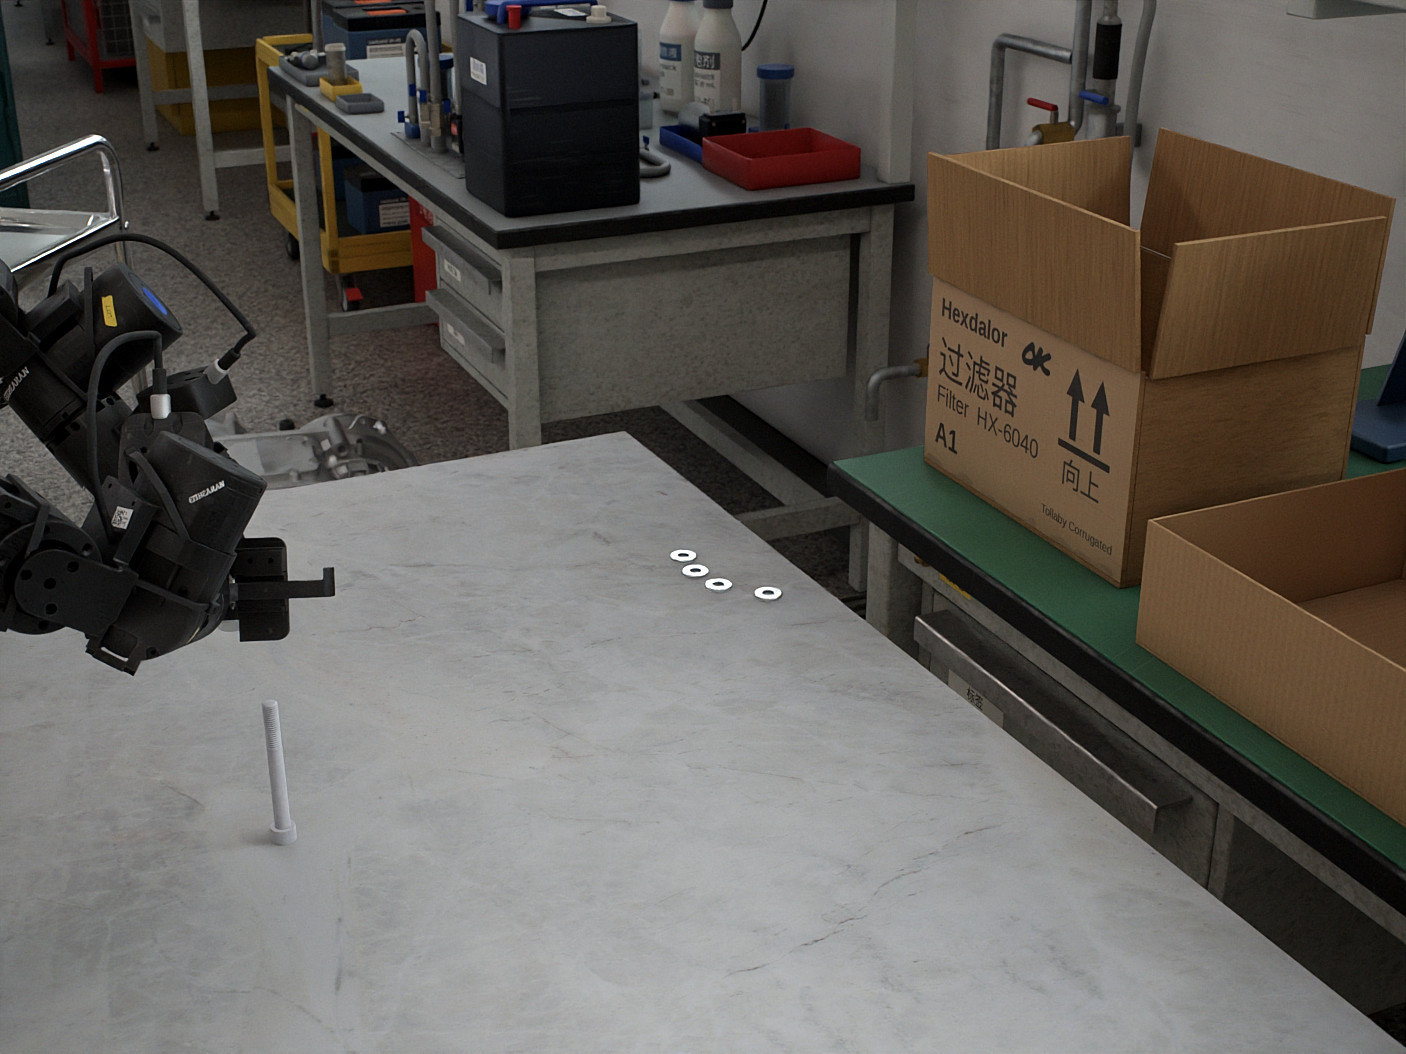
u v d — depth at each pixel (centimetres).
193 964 107.7
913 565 167.5
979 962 107.9
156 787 125.5
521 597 152.5
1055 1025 102.7
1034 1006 104.2
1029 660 156.9
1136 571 146.3
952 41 286.3
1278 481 149.2
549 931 110.7
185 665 141.6
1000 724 162.5
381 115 343.7
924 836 120.0
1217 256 136.3
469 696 137.1
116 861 117.4
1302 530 140.5
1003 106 276.7
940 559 155.2
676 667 141.3
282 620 109.6
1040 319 148.9
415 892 114.4
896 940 109.8
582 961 108.0
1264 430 146.5
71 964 107.7
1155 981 106.2
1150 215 170.2
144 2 632.9
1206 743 126.1
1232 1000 104.6
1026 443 154.9
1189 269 135.7
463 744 130.8
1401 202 207.9
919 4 293.1
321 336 411.6
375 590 153.7
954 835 120.1
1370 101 209.6
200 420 104.4
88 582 92.0
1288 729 123.4
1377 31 206.8
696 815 122.3
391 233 472.2
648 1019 103.2
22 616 91.2
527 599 152.1
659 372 296.0
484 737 131.7
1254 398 144.8
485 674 140.3
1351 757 118.2
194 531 95.6
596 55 269.4
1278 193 154.9
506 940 109.9
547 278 281.9
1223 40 230.2
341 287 475.5
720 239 286.7
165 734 132.1
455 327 303.3
